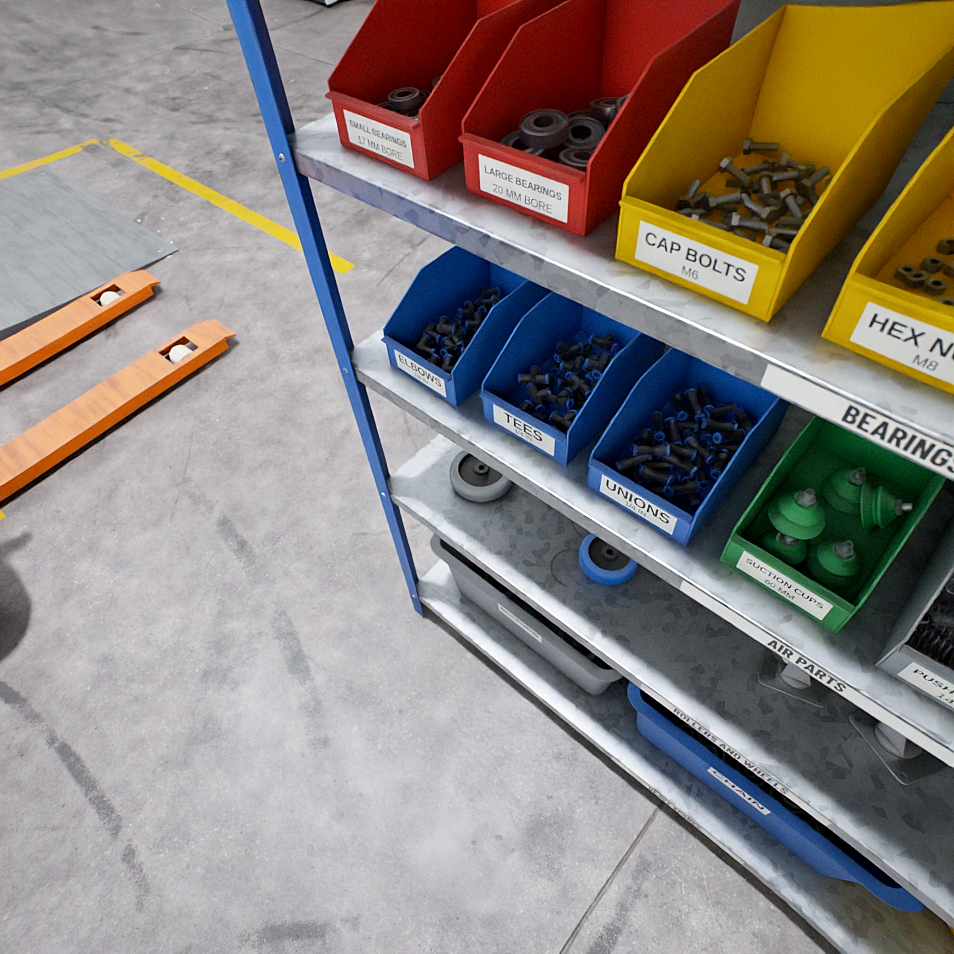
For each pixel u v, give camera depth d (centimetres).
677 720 132.8
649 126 56.9
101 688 162.1
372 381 97.2
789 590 69.1
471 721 151.5
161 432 214.8
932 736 61.6
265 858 136.7
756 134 63.2
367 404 110.9
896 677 64.8
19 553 188.9
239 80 390.4
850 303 45.1
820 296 51.1
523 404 86.6
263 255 273.3
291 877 134.2
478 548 115.8
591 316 96.1
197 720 155.7
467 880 131.9
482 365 91.1
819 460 81.5
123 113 371.4
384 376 96.6
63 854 140.4
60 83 396.4
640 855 132.5
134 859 138.4
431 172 65.3
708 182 61.5
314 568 179.3
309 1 468.1
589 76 69.5
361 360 99.1
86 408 213.4
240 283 262.3
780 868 119.5
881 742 90.9
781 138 61.8
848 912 115.9
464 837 136.9
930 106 53.3
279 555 182.7
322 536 185.6
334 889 132.4
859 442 78.4
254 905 131.6
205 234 286.7
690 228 48.0
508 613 139.9
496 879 131.7
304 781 145.8
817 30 55.3
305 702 156.8
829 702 95.6
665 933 124.4
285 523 189.2
